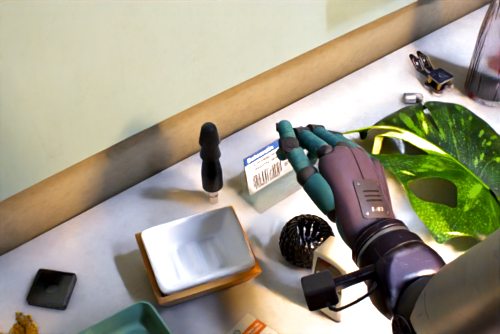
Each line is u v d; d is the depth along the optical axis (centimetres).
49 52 73.0
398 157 87.4
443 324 52.5
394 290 59.6
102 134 84.4
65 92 77.3
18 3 67.2
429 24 120.7
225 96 98.0
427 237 88.5
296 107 107.1
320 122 104.5
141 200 93.7
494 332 49.9
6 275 84.8
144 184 95.8
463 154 91.1
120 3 75.3
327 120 104.9
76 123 80.9
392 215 67.1
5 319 80.1
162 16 80.0
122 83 81.9
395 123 96.2
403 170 85.6
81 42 74.9
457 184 86.6
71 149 82.6
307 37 98.4
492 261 45.9
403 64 114.8
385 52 116.8
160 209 92.5
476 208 84.9
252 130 103.4
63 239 88.9
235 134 102.8
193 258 82.8
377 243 62.4
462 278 49.5
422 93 109.3
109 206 93.0
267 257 86.7
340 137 72.9
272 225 90.4
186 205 93.0
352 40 109.2
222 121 100.6
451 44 119.1
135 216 91.7
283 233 84.9
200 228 84.1
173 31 82.4
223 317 80.5
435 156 89.4
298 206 92.6
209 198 92.5
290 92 106.7
